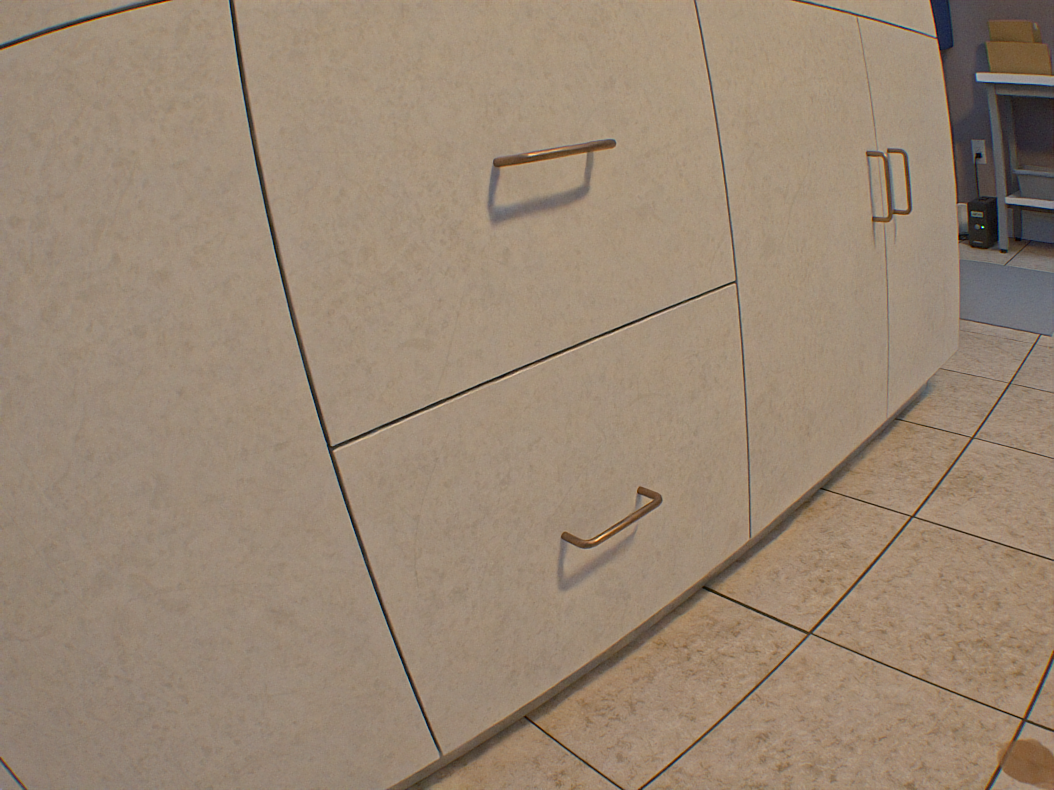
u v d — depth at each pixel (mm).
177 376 384
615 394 616
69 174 314
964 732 555
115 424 363
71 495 351
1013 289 1841
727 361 711
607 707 733
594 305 581
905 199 951
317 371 443
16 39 266
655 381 646
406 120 443
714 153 641
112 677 379
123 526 376
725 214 667
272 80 379
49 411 334
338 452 464
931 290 1077
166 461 388
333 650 488
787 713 663
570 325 569
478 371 522
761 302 732
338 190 425
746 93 658
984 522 870
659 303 630
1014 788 463
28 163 295
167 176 353
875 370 961
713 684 733
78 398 345
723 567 927
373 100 424
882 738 590
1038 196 2116
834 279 831
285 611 458
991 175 2529
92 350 346
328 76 401
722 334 697
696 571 755
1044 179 2056
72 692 360
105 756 378
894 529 919
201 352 391
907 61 914
